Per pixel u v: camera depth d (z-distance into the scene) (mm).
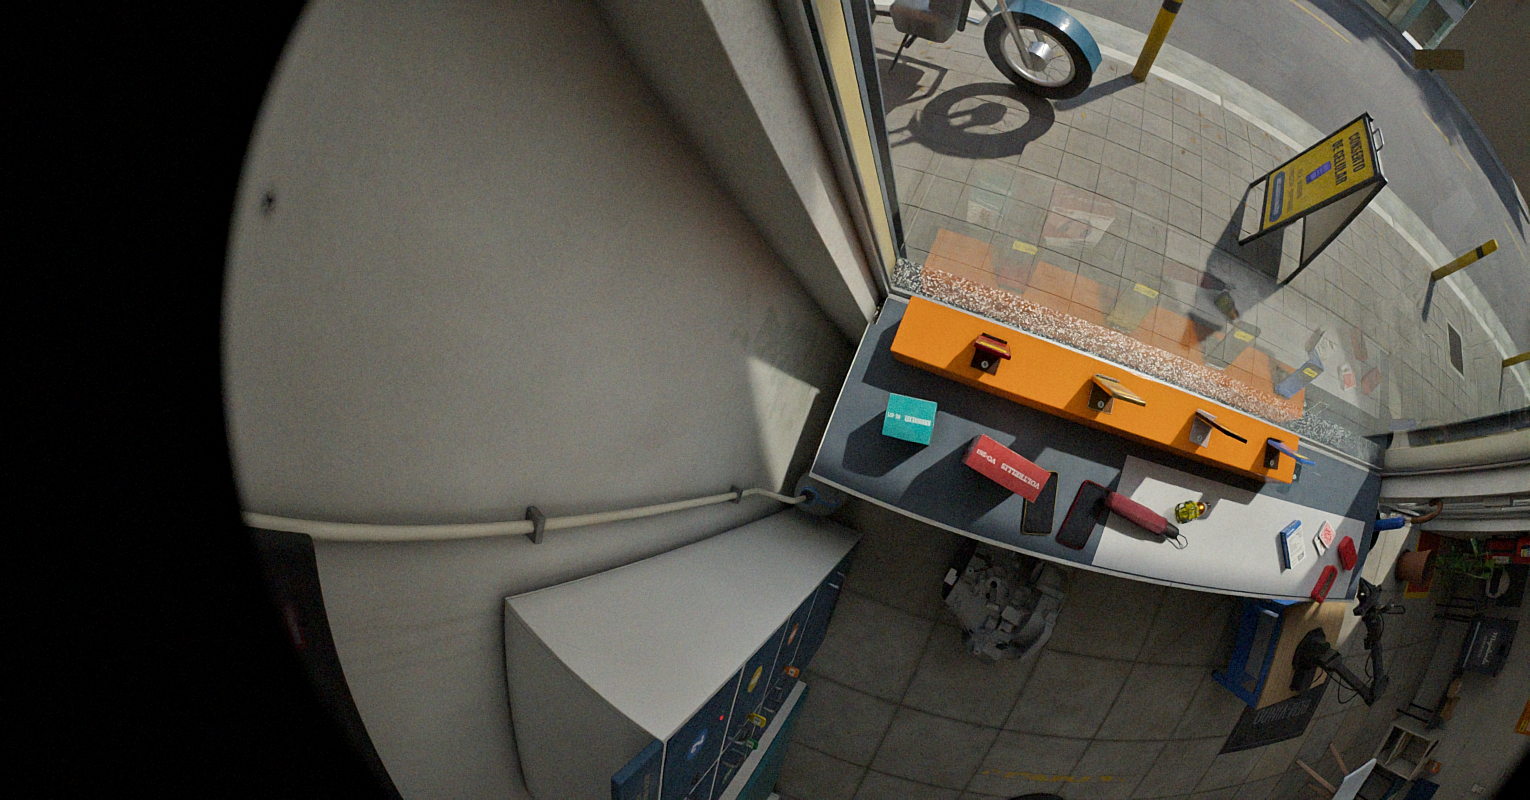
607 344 402
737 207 583
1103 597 1328
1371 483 875
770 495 987
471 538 191
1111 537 887
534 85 187
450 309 177
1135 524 869
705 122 373
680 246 487
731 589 600
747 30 270
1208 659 1211
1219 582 837
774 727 847
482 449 228
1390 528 746
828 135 478
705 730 302
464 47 100
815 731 1158
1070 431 959
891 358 1007
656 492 568
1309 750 895
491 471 240
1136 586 1334
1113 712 1171
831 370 1349
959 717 1193
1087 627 1296
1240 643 1110
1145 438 855
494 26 116
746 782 567
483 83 136
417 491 139
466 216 172
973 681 1243
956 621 1317
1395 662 967
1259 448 830
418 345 145
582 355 364
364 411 85
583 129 265
